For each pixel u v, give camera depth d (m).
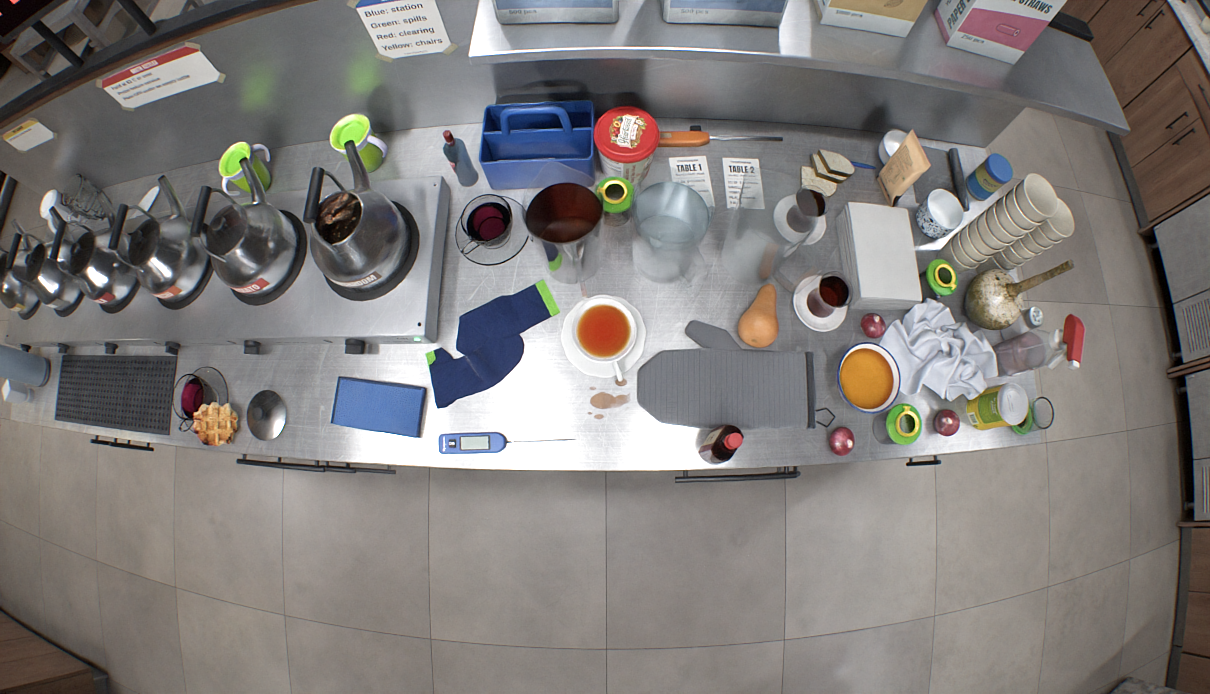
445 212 0.949
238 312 0.871
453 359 0.901
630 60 0.854
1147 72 1.633
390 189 0.919
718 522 1.698
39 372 0.875
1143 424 1.717
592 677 1.583
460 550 1.685
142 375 0.903
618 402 0.891
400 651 1.600
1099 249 1.916
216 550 1.670
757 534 1.686
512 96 0.945
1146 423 1.717
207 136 0.936
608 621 1.628
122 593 1.606
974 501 1.684
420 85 0.892
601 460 0.870
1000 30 0.532
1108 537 1.611
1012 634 1.551
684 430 0.880
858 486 1.713
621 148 0.875
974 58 0.586
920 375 0.859
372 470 1.375
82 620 1.558
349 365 0.911
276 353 0.918
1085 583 1.573
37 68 0.819
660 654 1.599
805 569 1.654
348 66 0.815
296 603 1.632
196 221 0.682
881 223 0.890
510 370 0.904
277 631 1.604
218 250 0.757
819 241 0.954
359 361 0.913
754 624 1.615
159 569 1.641
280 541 1.685
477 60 0.590
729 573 1.658
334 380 0.905
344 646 1.599
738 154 0.997
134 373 0.908
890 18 0.560
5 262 0.780
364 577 1.661
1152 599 1.517
